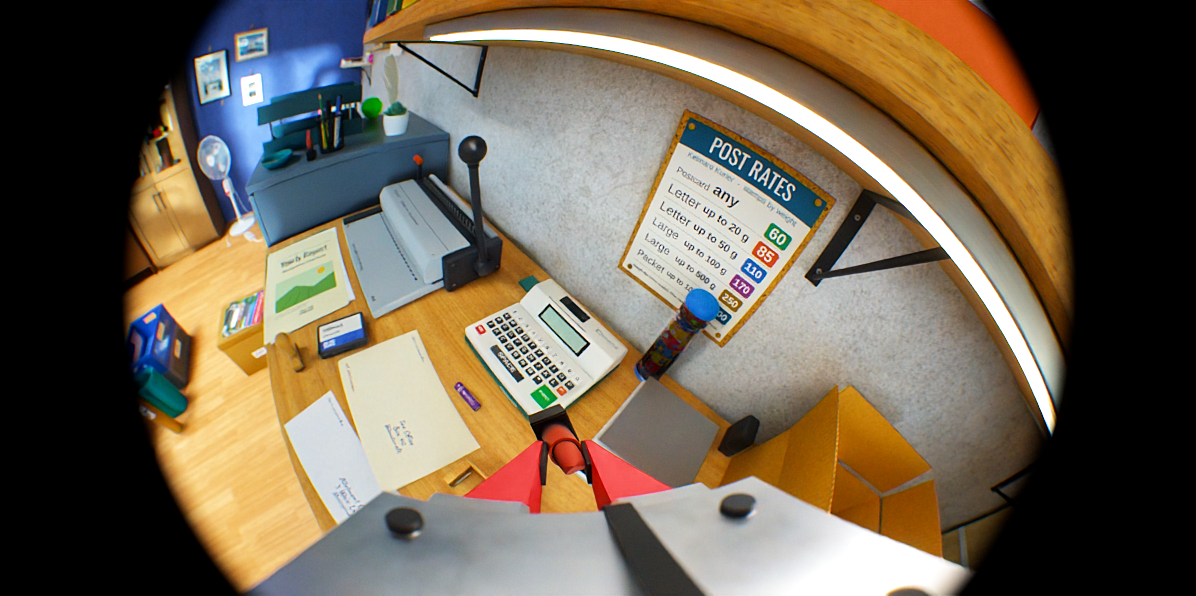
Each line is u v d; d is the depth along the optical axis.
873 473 0.220
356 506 0.178
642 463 0.330
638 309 0.516
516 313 0.456
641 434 0.364
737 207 0.331
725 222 0.350
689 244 0.397
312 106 0.379
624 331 0.561
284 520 0.320
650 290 0.473
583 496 0.306
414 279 0.457
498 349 0.396
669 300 0.456
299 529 0.338
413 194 0.552
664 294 0.458
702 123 0.312
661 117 0.349
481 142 0.316
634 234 0.451
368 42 0.270
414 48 0.704
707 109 0.305
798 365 0.350
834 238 0.261
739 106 0.275
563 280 0.618
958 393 0.153
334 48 1.077
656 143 0.372
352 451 0.227
